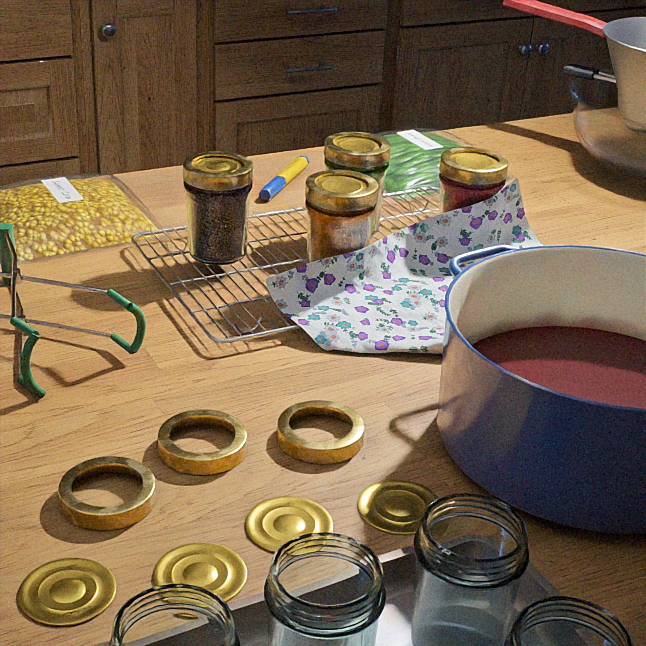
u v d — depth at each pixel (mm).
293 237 1261
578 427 771
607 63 3309
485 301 964
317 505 840
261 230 1274
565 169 1492
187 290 1137
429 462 898
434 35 2981
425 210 1347
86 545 791
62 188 1261
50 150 2633
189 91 2728
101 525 803
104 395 960
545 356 963
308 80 2867
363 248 1103
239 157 1140
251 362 1020
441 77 3056
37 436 903
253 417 942
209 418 925
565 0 3128
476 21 3042
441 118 3121
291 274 1088
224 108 2793
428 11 2937
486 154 1191
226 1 2664
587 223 1337
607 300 994
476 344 975
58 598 740
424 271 1158
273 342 1053
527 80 3198
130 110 2686
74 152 2663
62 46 2531
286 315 1062
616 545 818
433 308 1100
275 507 837
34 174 2643
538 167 1494
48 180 1279
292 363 1022
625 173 1490
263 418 941
